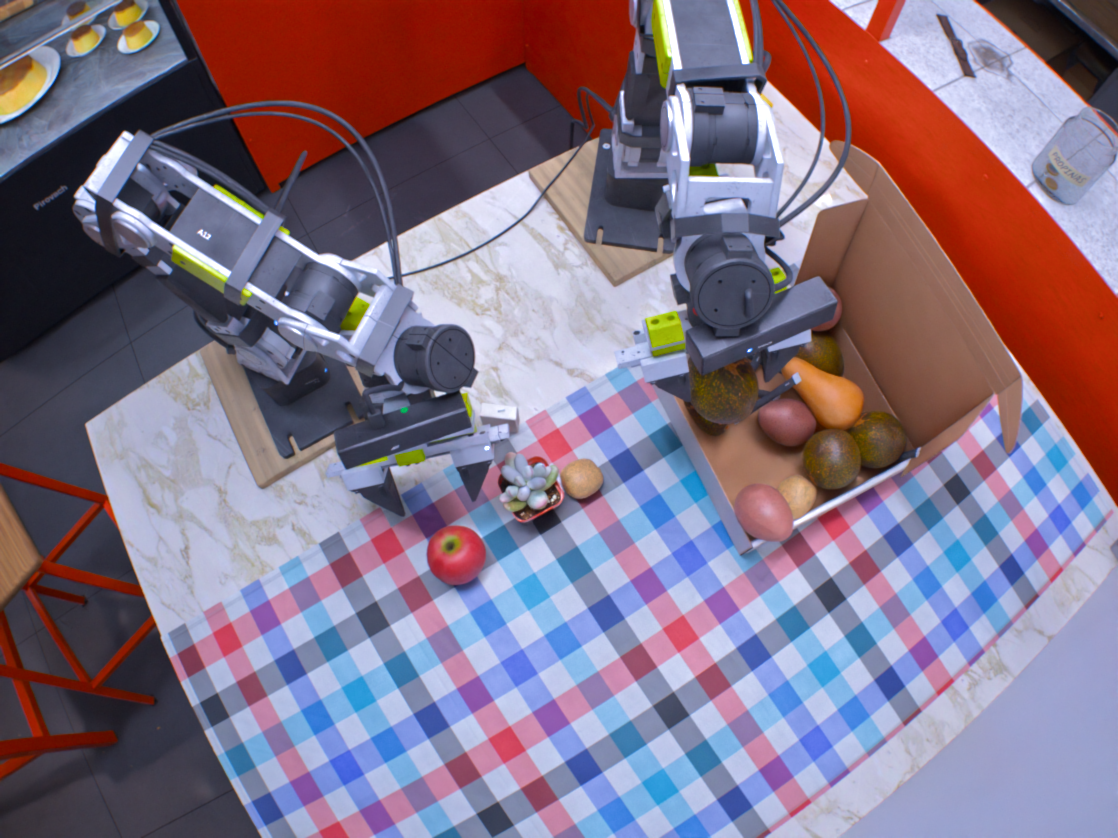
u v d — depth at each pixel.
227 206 0.585
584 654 0.818
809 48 1.095
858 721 0.788
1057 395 1.002
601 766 0.771
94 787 1.371
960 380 0.666
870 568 0.856
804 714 0.792
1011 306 1.009
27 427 1.700
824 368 0.882
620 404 0.930
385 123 2.015
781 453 0.906
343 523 0.869
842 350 0.927
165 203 0.625
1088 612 0.797
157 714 1.451
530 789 0.760
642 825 0.745
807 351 0.875
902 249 0.666
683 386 0.693
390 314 0.630
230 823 1.369
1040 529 0.873
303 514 0.871
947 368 0.682
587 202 1.022
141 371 1.767
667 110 0.514
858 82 1.046
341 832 0.732
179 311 1.833
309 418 0.888
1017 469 0.905
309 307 0.602
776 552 0.864
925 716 0.788
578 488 0.852
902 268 0.684
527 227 1.026
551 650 0.819
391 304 0.632
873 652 0.818
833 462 0.803
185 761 1.415
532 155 2.025
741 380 0.701
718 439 0.911
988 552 0.863
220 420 0.913
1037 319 0.970
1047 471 0.904
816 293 0.552
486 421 0.889
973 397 0.653
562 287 0.991
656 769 0.770
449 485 0.888
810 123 1.116
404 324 0.656
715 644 0.823
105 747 1.410
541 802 0.754
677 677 0.809
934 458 0.910
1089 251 0.832
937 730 0.781
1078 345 0.914
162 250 0.630
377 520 0.870
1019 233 0.920
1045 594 0.841
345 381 0.906
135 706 1.454
